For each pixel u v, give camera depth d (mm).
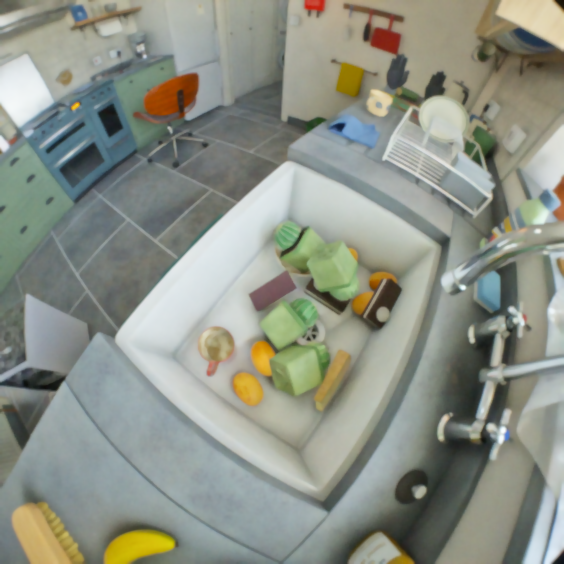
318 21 1044
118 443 223
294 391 415
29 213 1213
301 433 461
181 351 540
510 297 279
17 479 149
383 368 364
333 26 1033
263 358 483
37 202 1243
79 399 243
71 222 1553
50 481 167
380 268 609
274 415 481
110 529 152
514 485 98
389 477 211
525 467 101
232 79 2124
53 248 1432
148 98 1135
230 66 1931
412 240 463
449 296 333
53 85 978
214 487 210
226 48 1686
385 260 573
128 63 1431
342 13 898
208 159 1852
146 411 250
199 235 1465
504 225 303
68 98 1058
